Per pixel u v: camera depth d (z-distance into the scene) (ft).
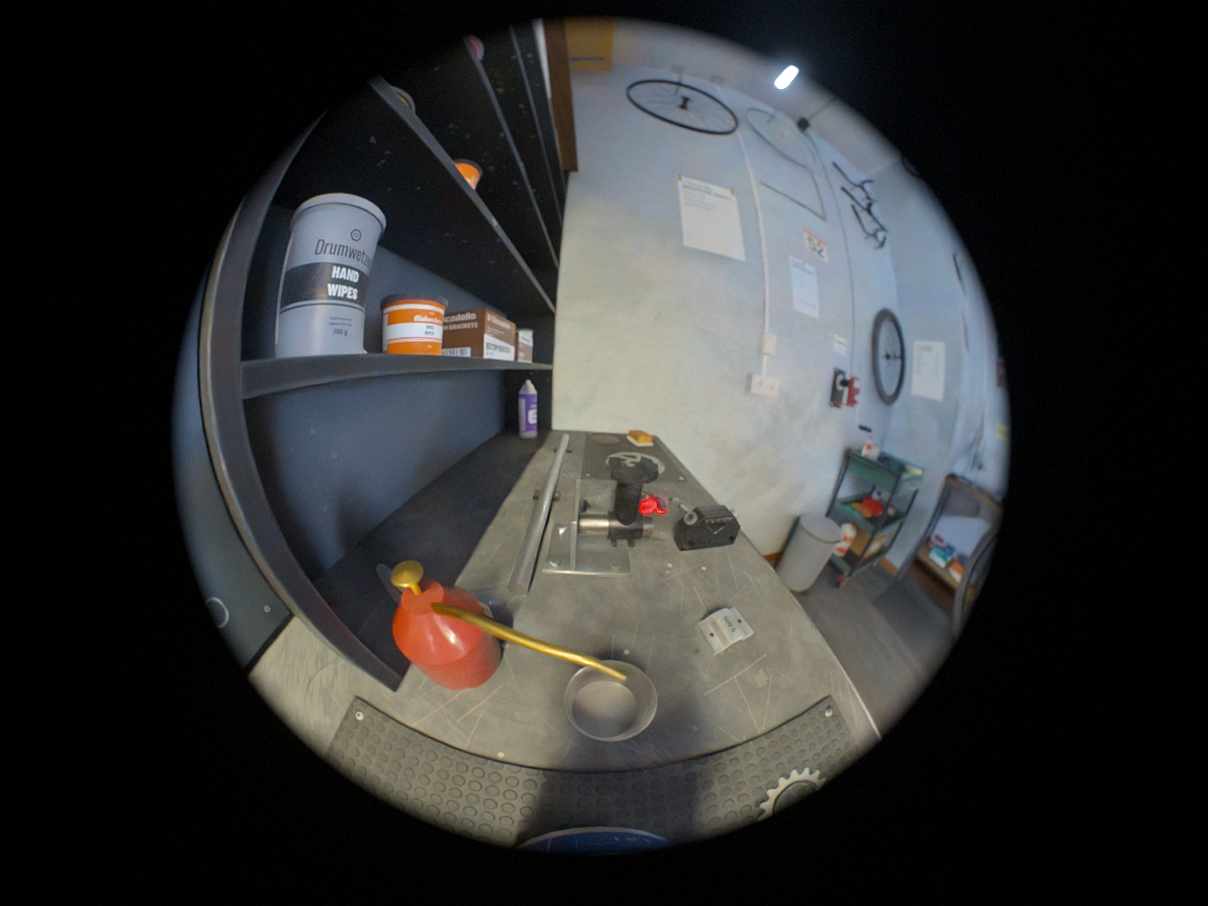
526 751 0.200
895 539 2.129
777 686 0.286
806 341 2.572
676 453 3.106
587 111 1.457
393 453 1.031
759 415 2.933
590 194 2.110
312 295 0.216
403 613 0.310
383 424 0.944
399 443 1.081
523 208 1.165
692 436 3.036
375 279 0.681
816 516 2.959
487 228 0.741
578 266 2.445
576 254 2.396
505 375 2.736
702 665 0.434
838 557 2.713
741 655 0.433
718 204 2.046
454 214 0.584
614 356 2.765
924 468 1.712
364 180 0.214
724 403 2.899
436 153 0.254
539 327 2.575
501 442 2.343
